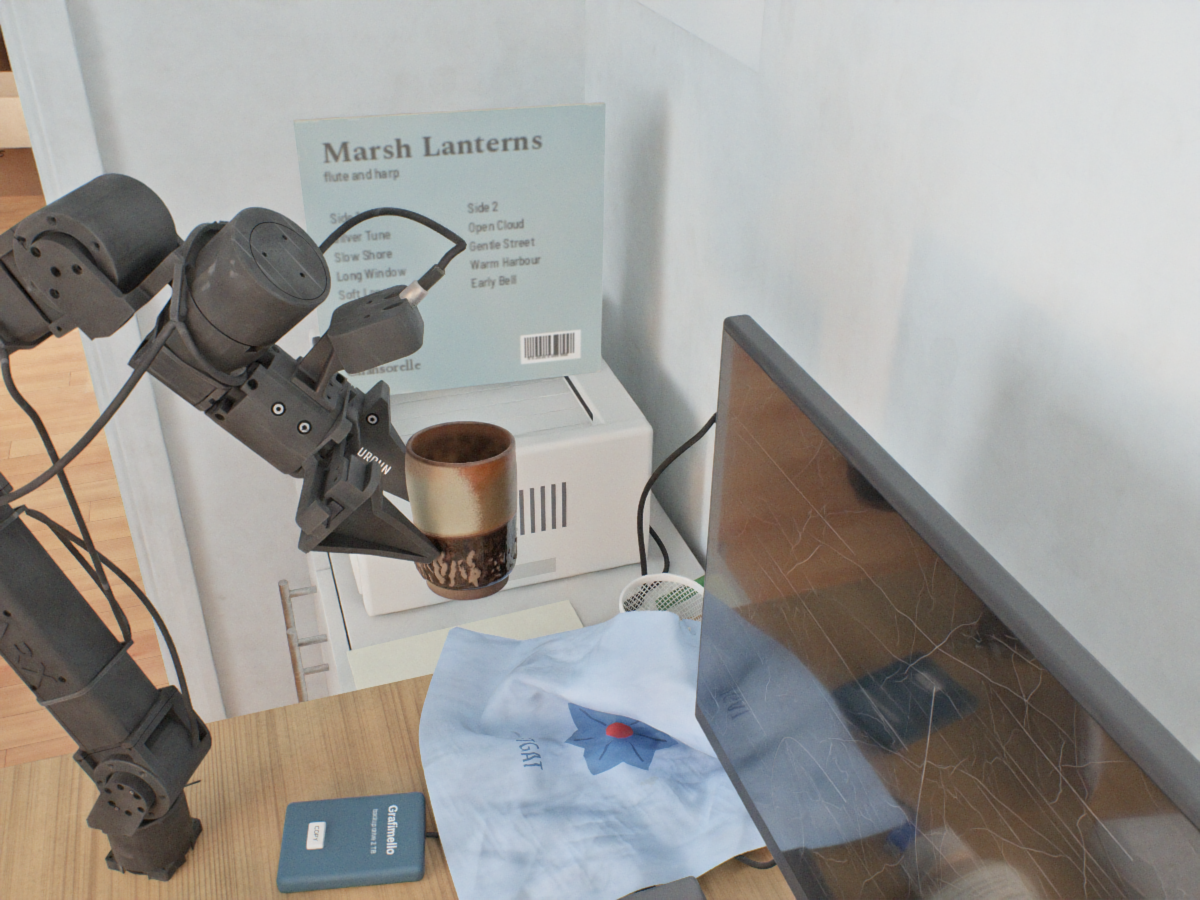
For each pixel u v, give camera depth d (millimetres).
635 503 1315
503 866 901
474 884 891
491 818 939
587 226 1277
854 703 600
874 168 902
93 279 605
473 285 1279
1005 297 775
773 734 712
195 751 872
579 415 1338
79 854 925
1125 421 687
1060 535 761
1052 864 458
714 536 752
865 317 952
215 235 611
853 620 586
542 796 962
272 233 616
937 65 804
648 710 977
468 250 1257
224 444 1644
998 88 746
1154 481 672
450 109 1503
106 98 1367
